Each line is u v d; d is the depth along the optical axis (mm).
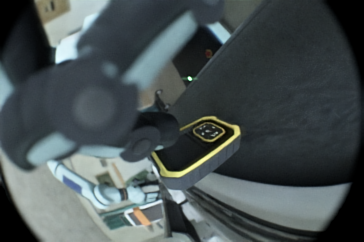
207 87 179
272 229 71
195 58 668
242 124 142
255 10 67
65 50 219
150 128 53
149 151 61
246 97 123
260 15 63
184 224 184
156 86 2332
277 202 64
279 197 68
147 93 3259
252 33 81
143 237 1924
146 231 2032
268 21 60
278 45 65
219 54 134
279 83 80
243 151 153
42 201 578
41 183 810
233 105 146
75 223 1008
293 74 63
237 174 180
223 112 168
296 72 60
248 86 115
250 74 106
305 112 61
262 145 119
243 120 138
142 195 377
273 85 87
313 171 52
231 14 515
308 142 61
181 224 181
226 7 508
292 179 79
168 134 67
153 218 340
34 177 695
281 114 87
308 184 55
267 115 104
